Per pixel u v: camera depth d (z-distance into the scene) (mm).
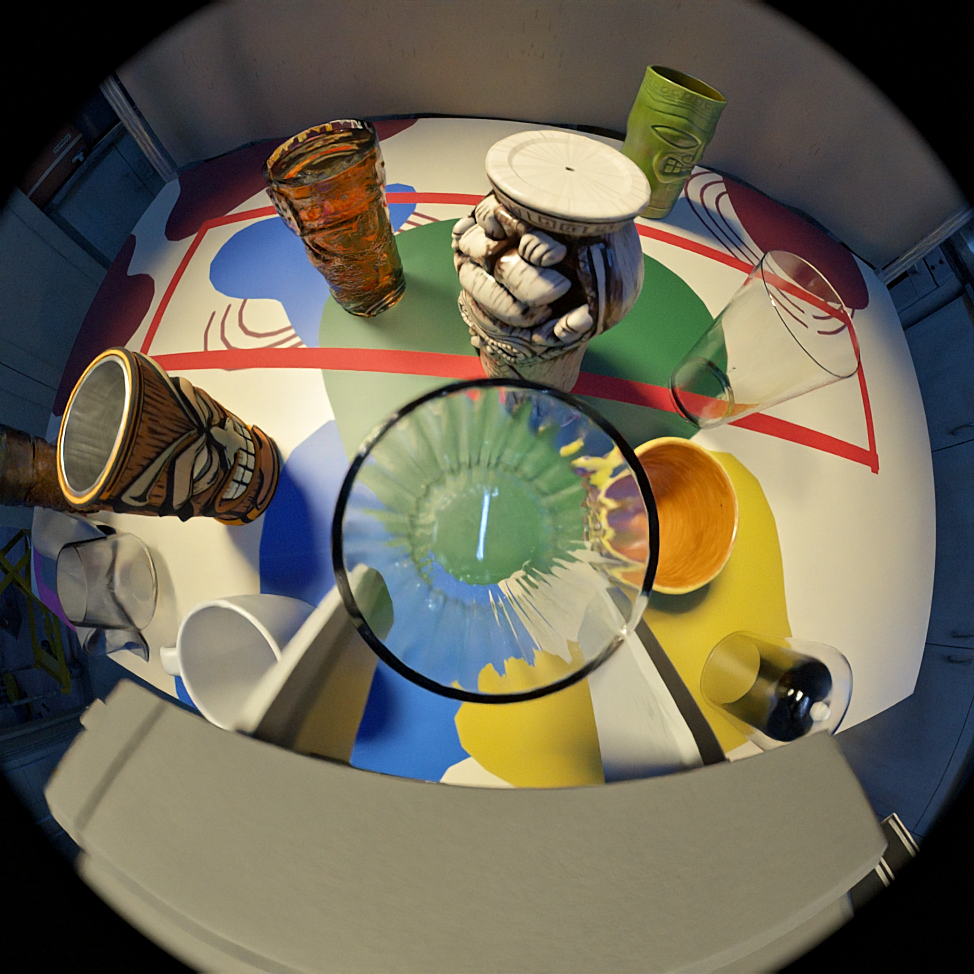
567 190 111
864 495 284
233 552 263
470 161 328
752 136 264
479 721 250
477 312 183
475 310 184
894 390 309
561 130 345
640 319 299
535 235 126
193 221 317
